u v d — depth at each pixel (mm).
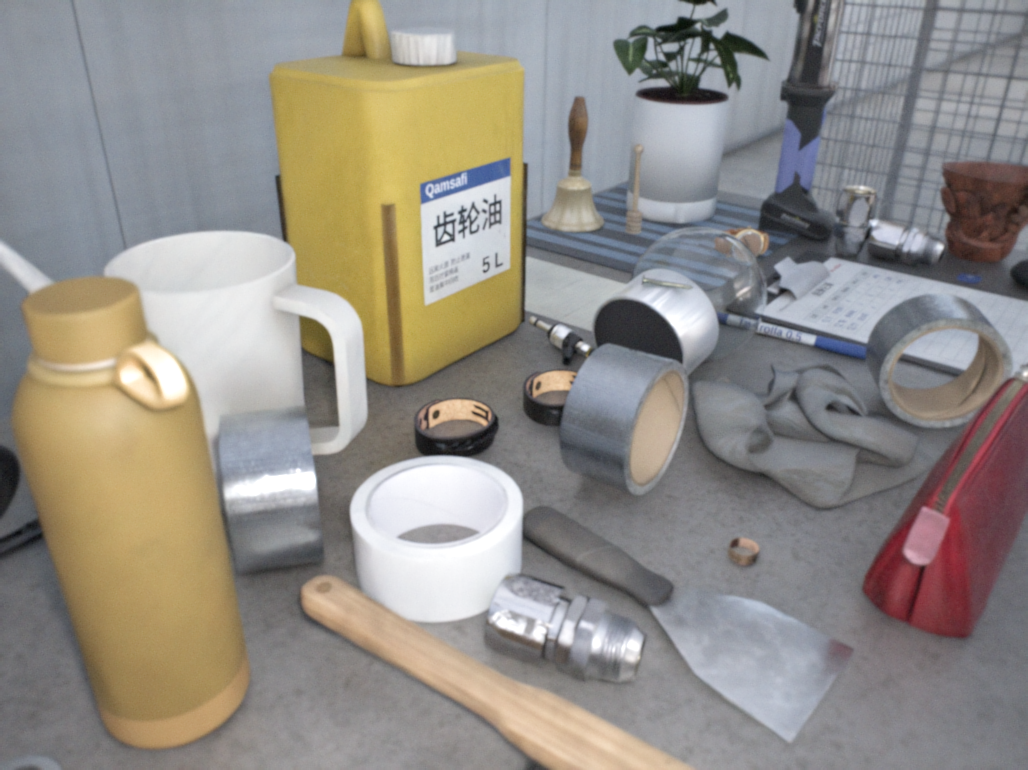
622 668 418
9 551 518
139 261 548
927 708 426
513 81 696
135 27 2125
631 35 1077
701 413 619
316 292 519
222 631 389
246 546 461
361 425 552
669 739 408
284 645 457
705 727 414
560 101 3638
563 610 432
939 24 8077
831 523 558
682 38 1024
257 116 2480
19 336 2127
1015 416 490
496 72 679
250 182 2528
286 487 460
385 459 617
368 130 610
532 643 426
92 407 314
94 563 339
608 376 546
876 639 467
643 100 1074
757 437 646
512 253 768
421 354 708
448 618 473
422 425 649
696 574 512
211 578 374
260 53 2425
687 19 1000
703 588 502
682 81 1076
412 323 688
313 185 669
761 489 591
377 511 511
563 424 553
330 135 636
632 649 419
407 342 692
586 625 421
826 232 1054
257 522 458
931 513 426
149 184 2279
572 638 421
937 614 460
